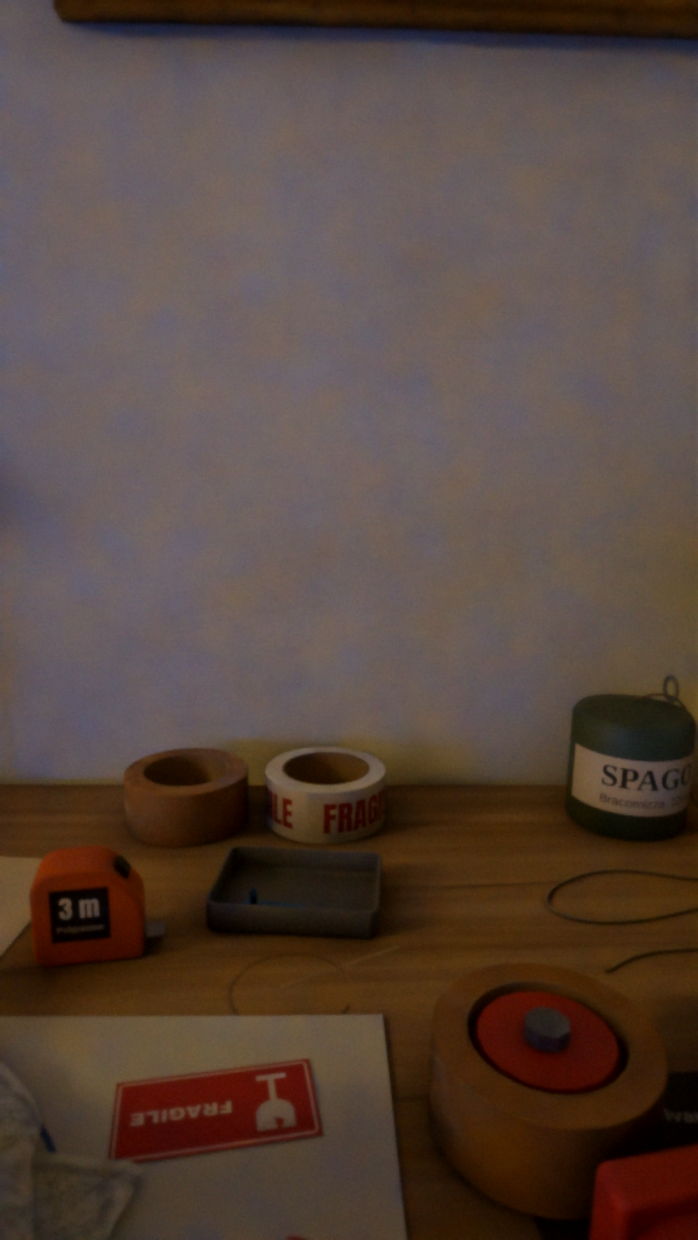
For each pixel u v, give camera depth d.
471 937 0.530
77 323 0.712
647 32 0.674
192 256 0.704
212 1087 0.393
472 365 0.731
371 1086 0.397
